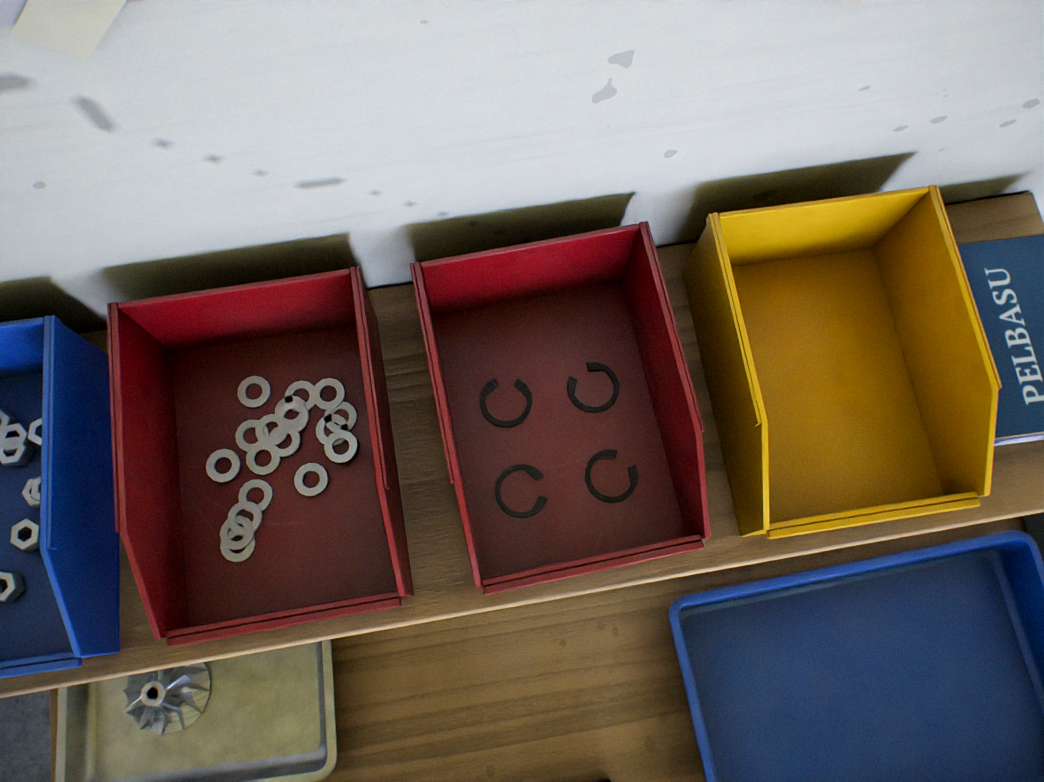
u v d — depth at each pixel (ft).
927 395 1.315
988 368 1.157
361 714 2.154
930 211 1.236
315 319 1.308
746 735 2.157
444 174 1.085
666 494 1.297
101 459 1.237
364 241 1.229
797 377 1.355
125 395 1.125
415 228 1.217
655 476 1.304
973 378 1.189
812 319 1.384
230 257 1.205
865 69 1.018
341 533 1.266
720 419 1.311
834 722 2.172
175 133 0.905
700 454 1.131
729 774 2.131
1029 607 2.211
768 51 0.948
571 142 1.063
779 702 2.182
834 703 2.185
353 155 1.006
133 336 1.186
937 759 2.155
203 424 1.306
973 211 1.463
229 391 1.322
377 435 1.108
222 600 1.234
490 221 1.237
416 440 1.322
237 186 1.028
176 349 1.329
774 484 1.306
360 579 1.248
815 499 1.301
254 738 2.122
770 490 1.303
